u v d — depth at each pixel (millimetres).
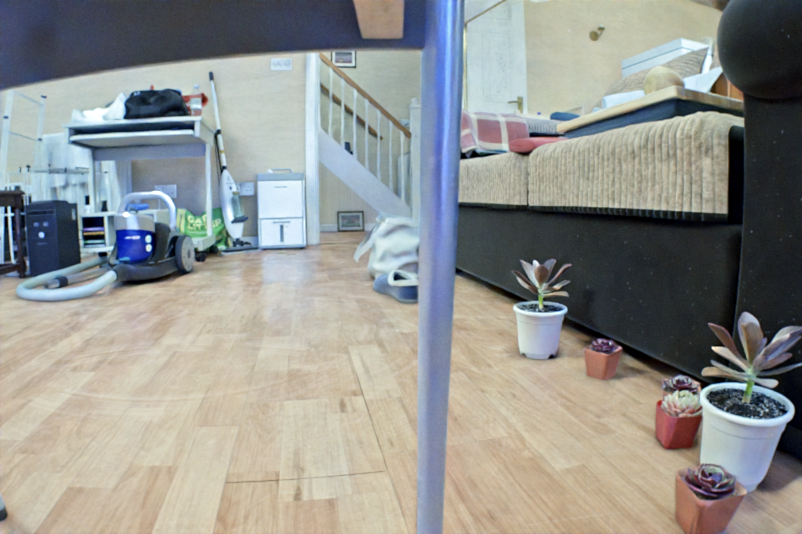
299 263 2281
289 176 2856
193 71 2885
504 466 520
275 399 712
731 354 458
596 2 3491
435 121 227
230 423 621
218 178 2886
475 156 1722
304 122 3101
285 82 3038
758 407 413
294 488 475
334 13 205
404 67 5321
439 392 297
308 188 3145
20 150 2646
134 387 720
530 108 3458
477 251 1552
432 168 238
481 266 1520
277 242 2886
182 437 569
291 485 480
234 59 2939
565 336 1037
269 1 201
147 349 924
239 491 461
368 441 587
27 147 2657
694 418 506
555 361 876
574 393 721
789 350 457
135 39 204
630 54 3615
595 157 845
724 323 577
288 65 3020
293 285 1697
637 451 527
